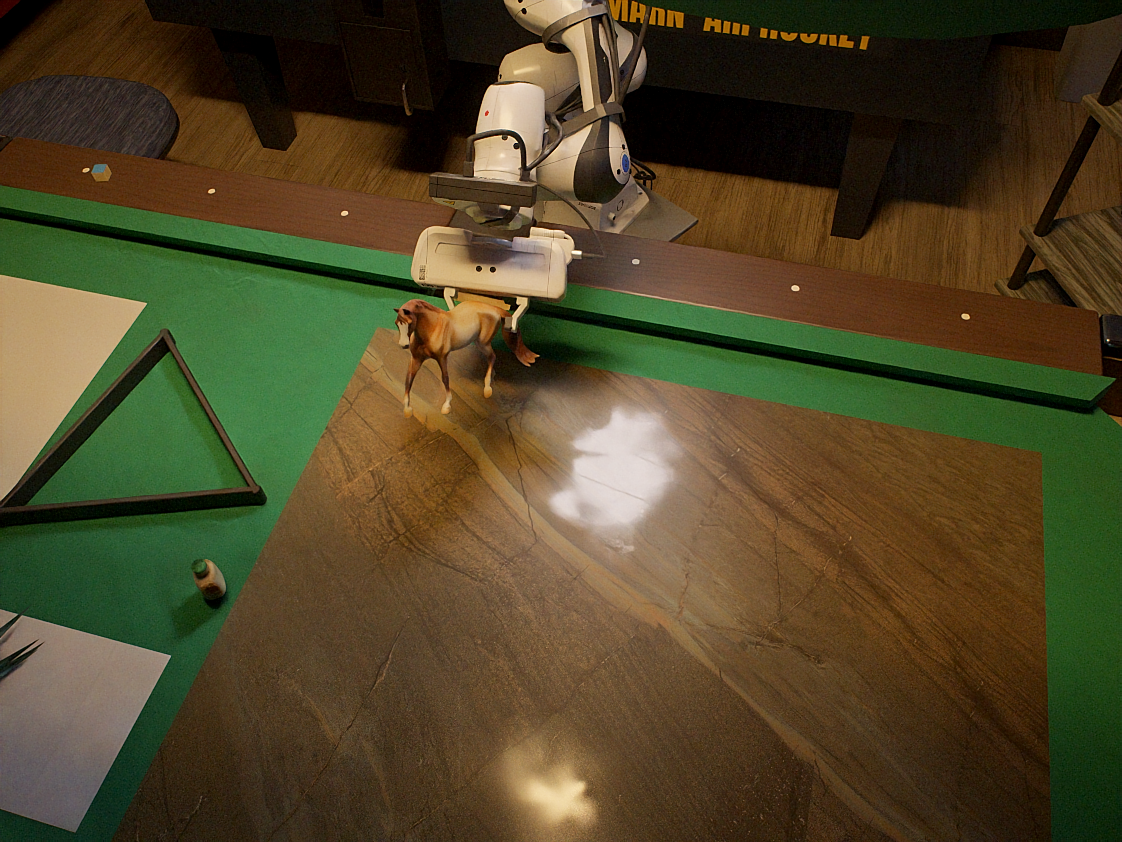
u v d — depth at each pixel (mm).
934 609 1146
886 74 2114
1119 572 1167
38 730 1097
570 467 1288
